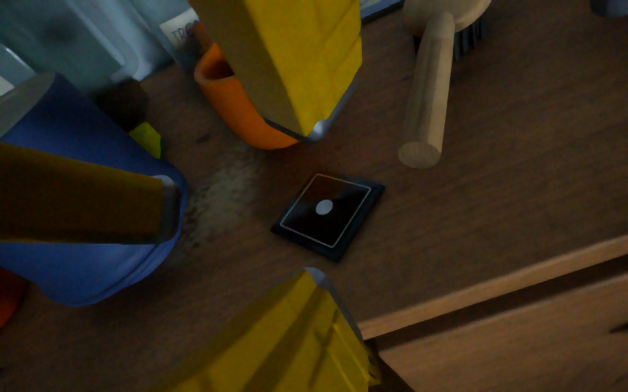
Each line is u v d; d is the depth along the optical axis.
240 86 0.198
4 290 0.257
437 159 0.158
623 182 0.141
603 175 0.146
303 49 0.054
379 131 0.220
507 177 0.164
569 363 0.235
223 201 0.240
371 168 0.203
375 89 0.249
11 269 0.177
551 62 0.197
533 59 0.204
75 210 0.063
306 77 0.060
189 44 0.333
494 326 0.153
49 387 0.201
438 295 0.144
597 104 0.168
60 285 0.188
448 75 0.178
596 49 0.189
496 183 0.164
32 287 0.274
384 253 0.166
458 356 0.178
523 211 0.151
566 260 0.135
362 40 0.301
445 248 0.155
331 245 0.174
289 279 0.066
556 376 0.261
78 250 0.176
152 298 0.211
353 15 0.061
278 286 0.066
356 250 0.173
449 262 0.150
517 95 0.192
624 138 0.152
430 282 0.148
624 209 0.135
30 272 0.178
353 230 0.175
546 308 0.148
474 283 0.141
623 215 0.134
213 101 0.217
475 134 0.187
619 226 0.132
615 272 0.141
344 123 0.240
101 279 0.187
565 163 0.156
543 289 0.147
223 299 0.188
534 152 0.166
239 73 0.062
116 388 0.181
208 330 0.180
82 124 0.171
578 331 0.182
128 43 0.465
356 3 0.060
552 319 0.160
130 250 0.190
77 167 0.064
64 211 0.061
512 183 0.161
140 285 0.223
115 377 0.186
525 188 0.157
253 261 0.196
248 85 0.065
